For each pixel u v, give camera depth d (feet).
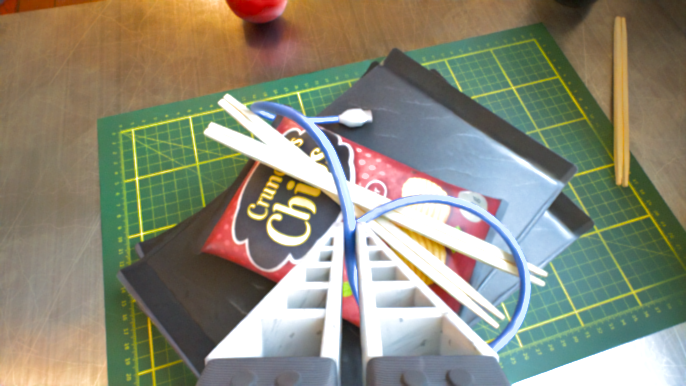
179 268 0.781
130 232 0.911
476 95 1.103
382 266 0.360
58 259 0.891
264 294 0.756
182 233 0.816
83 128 1.038
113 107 1.068
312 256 0.387
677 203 0.987
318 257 0.406
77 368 0.798
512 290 0.800
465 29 1.222
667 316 0.860
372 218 0.631
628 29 1.239
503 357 0.817
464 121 0.942
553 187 0.858
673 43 1.218
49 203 0.947
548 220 0.866
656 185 1.007
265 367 0.214
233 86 1.108
